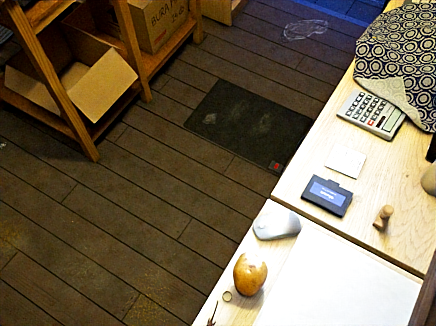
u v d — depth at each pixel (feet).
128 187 6.698
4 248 6.239
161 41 7.379
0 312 5.776
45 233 6.341
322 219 3.173
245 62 8.005
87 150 6.586
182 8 7.499
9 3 4.237
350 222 3.156
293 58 8.018
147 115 7.427
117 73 6.312
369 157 3.439
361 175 3.356
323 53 8.058
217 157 6.940
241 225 6.309
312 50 8.107
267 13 8.675
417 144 3.489
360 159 3.405
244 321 2.818
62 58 7.097
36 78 6.802
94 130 6.569
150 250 6.154
